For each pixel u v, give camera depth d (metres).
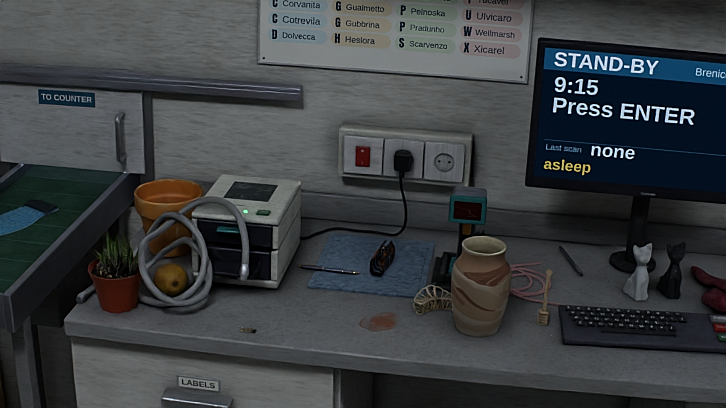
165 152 2.379
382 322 1.929
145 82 2.290
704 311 1.999
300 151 2.327
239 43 2.258
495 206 2.303
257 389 1.904
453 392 2.481
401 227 2.335
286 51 2.241
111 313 1.923
